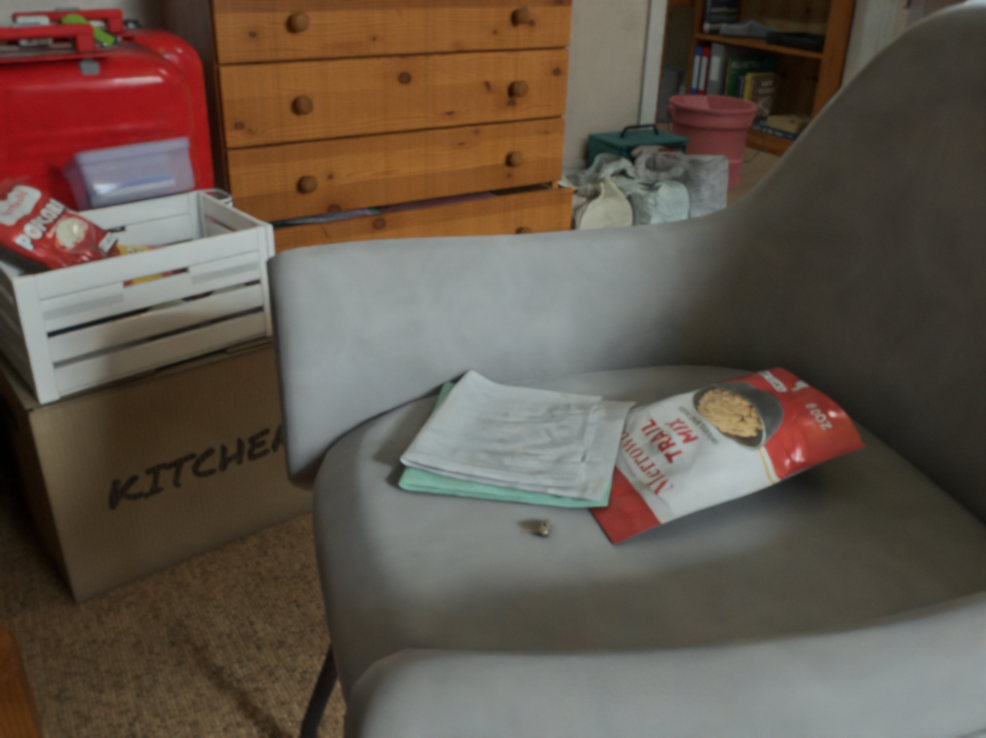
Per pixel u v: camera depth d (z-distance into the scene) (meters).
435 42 1.877
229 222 1.229
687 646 0.323
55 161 1.264
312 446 0.683
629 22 2.700
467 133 2.011
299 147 1.807
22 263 1.150
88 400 1.057
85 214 1.185
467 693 0.287
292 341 0.660
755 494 0.592
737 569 0.522
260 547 1.273
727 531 0.554
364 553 0.541
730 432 0.589
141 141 1.315
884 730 0.303
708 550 0.537
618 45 2.714
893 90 0.698
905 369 0.668
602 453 0.609
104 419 1.080
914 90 0.682
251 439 1.236
